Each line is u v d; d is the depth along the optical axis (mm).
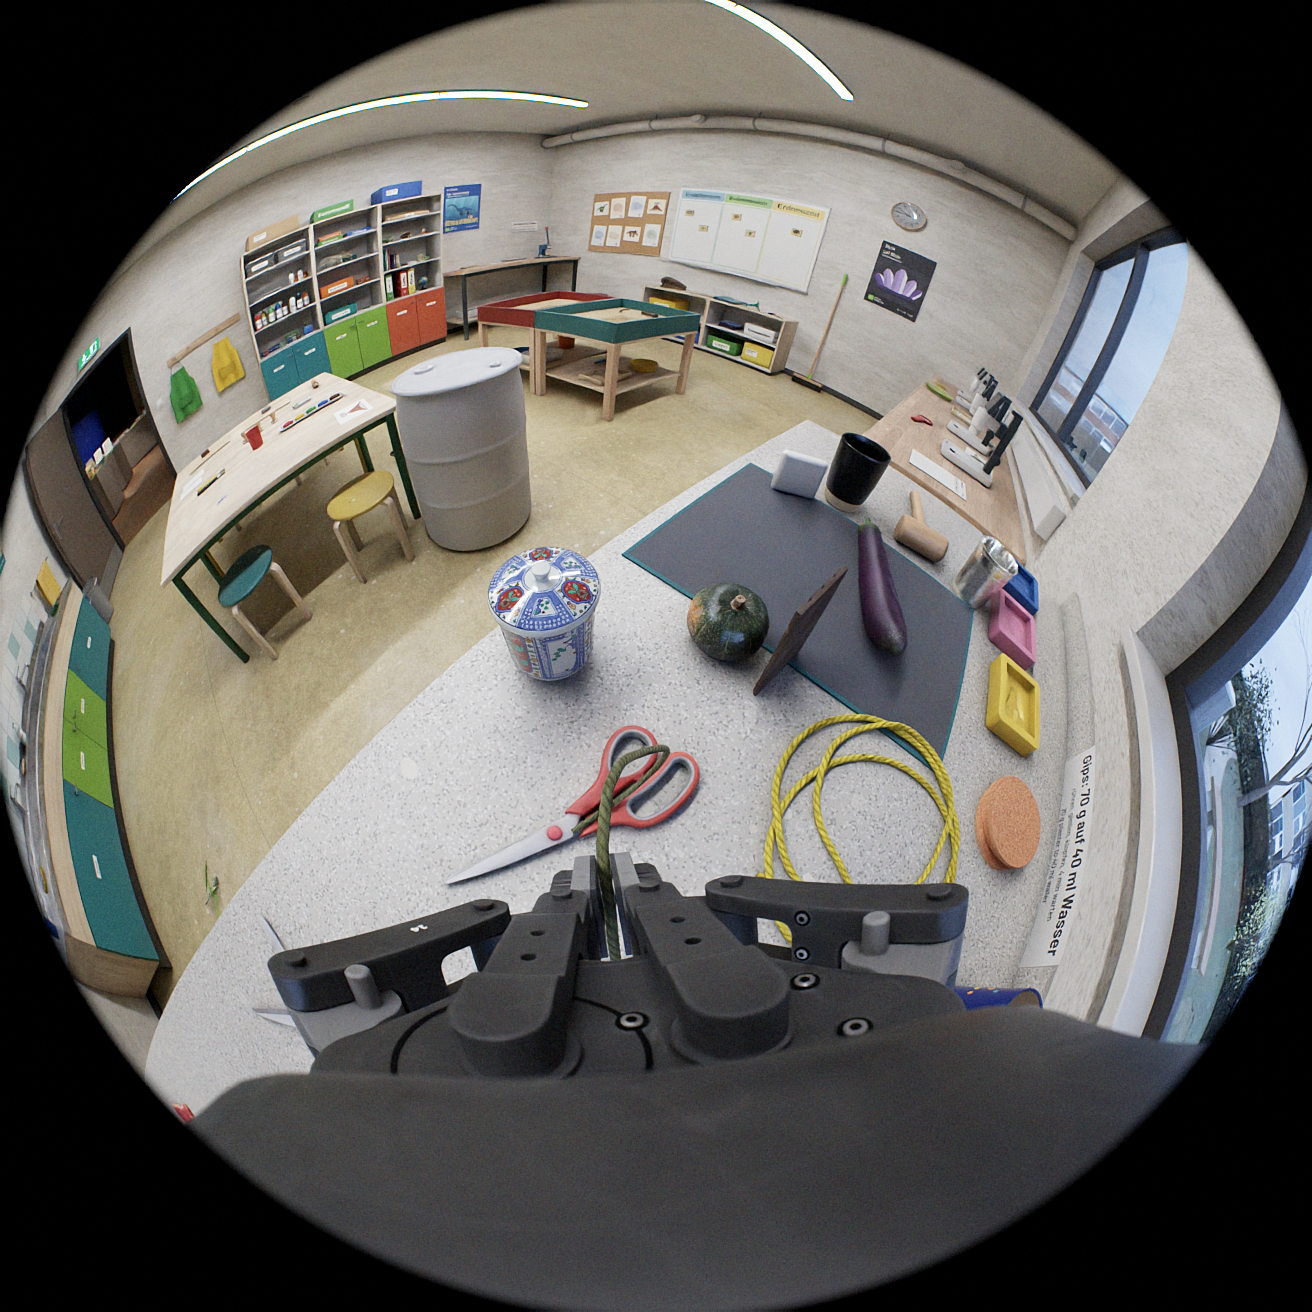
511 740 316
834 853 292
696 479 1975
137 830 529
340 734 1074
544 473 1868
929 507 621
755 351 3080
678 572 429
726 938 52
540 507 1725
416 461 1135
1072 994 136
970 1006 167
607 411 2162
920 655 419
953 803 316
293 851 223
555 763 312
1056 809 331
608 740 320
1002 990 160
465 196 1926
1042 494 778
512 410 1162
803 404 2877
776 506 519
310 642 1221
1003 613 457
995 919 260
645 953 60
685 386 2544
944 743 361
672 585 418
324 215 923
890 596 398
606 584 412
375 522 1587
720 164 1690
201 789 794
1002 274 1273
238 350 1424
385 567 1453
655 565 430
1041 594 567
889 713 372
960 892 52
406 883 239
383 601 1365
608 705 344
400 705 1169
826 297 2466
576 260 3308
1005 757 364
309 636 1233
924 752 347
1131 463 373
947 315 1916
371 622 1310
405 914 226
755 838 299
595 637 377
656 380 2303
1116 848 207
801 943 66
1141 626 304
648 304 2150
